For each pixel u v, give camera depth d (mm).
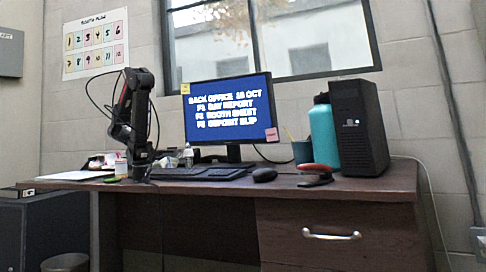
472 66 1463
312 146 1442
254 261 1592
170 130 2118
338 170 1298
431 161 1477
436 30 1545
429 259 1040
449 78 1494
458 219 1404
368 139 1136
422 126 1512
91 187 1403
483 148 1403
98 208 1896
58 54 2715
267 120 1546
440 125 1482
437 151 1473
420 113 1523
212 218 1721
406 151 1525
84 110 2486
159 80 2275
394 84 1589
